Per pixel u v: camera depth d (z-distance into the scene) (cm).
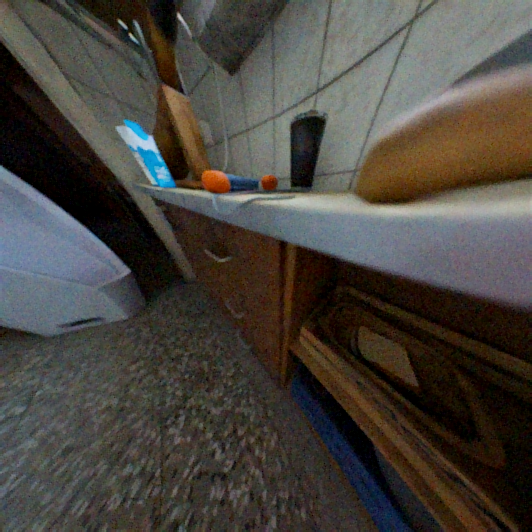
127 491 51.7
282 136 42.4
